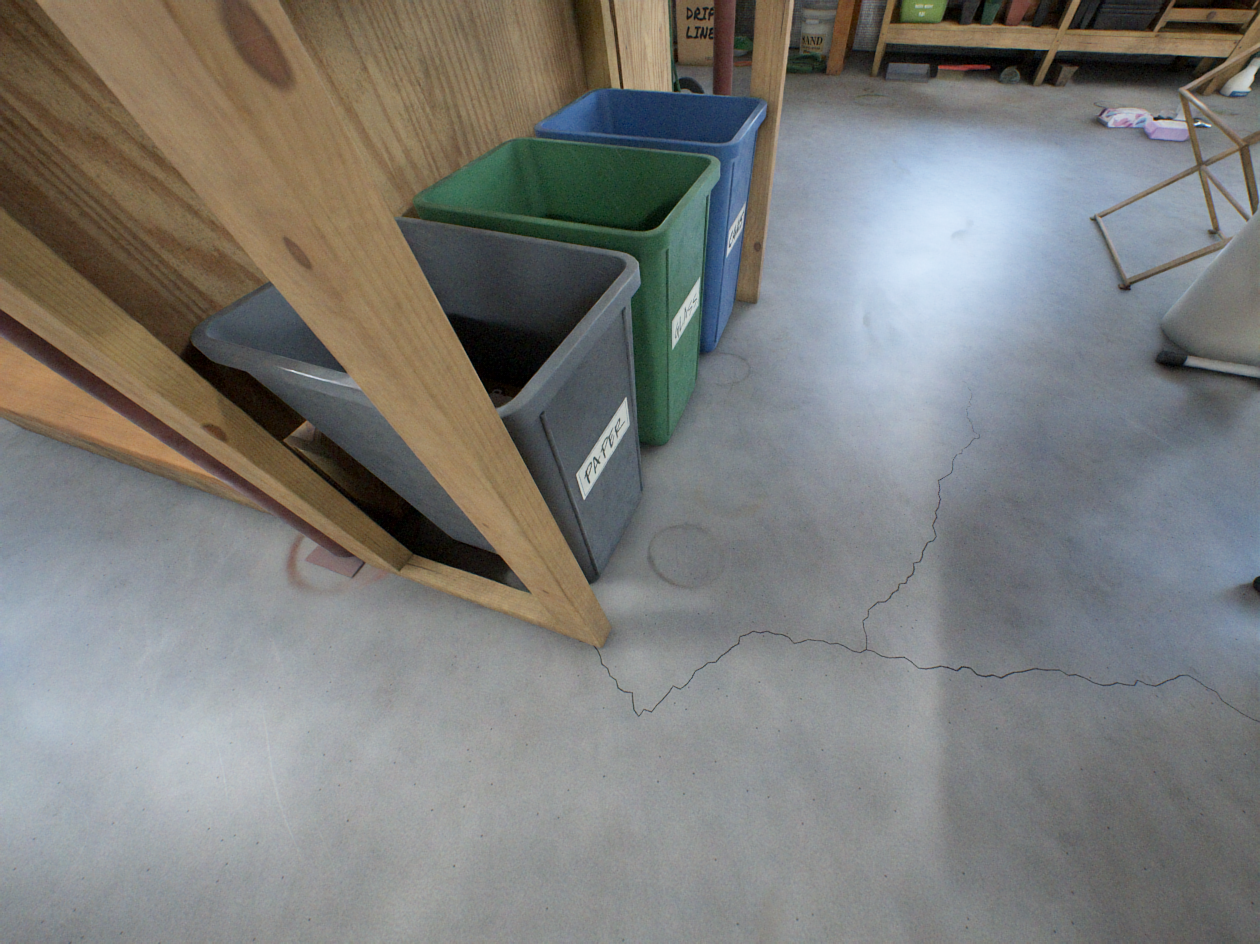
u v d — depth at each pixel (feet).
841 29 8.637
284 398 1.682
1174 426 3.192
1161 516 2.748
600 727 2.113
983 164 6.177
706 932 1.692
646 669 2.266
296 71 0.539
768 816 1.899
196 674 2.292
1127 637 2.317
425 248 2.029
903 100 8.043
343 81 1.807
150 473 3.107
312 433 2.221
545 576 1.593
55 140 1.208
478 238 1.890
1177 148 6.400
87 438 2.531
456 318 2.305
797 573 2.566
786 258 4.727
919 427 3.232
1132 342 3.773
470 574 2.466
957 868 1.788
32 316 1.211
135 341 1.313
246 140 0.529
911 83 8.706
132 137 1.332
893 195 5.623
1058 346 3.759
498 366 2.480
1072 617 2.384
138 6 0.444
